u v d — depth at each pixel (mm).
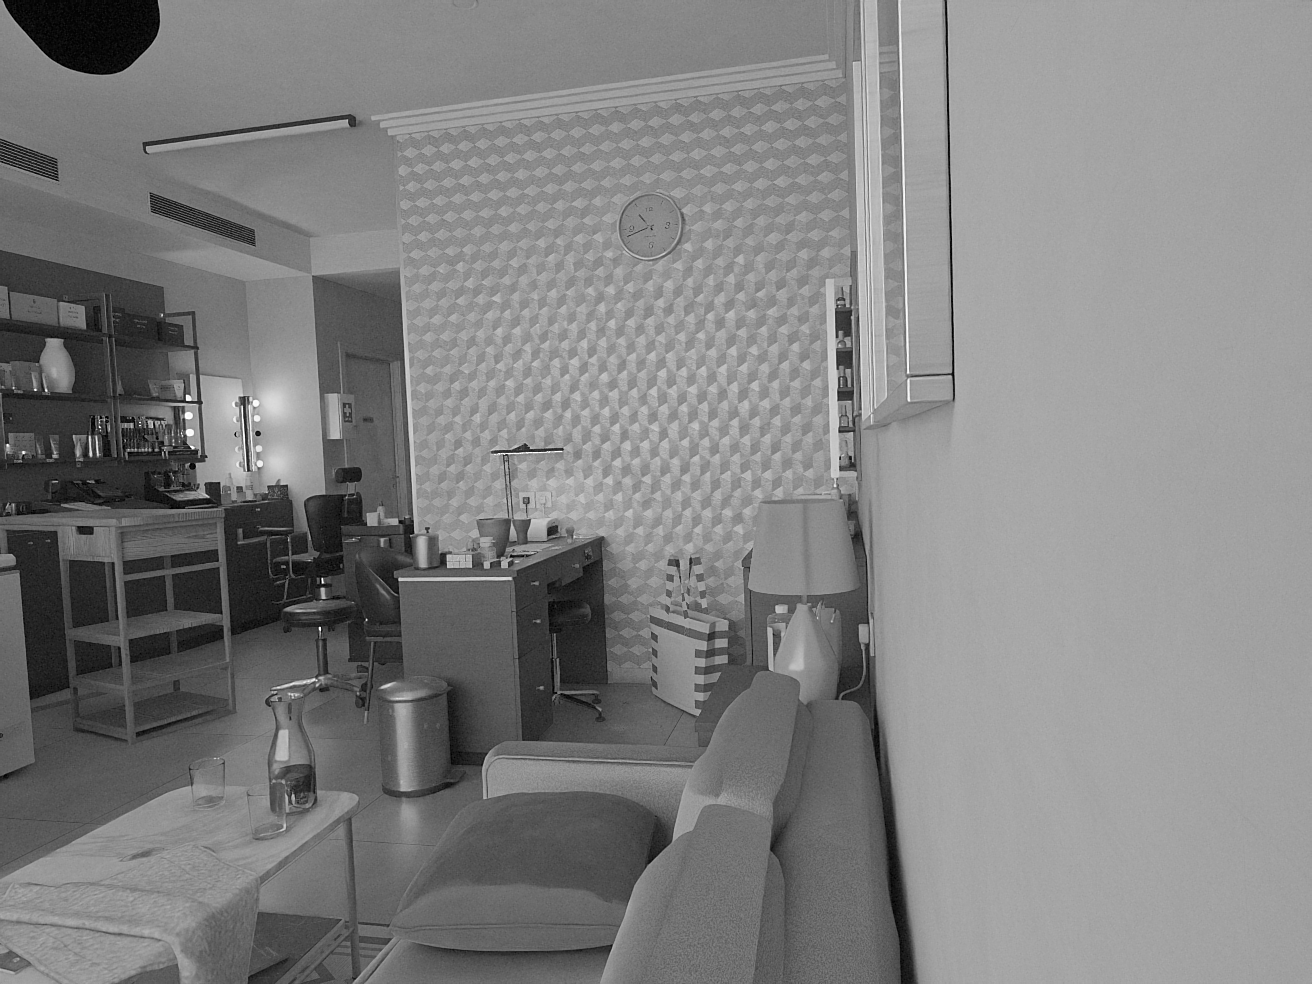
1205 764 142
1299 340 109
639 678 4433
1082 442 210
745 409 4240
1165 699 159
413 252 4560
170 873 1637
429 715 3080
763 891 819
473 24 3574
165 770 3444
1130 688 179
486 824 1404
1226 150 128
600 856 1333
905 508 831
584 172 4337
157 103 4222
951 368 440
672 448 4331
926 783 680
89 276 5524
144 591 5305
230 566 6051
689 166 4223
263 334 6998
